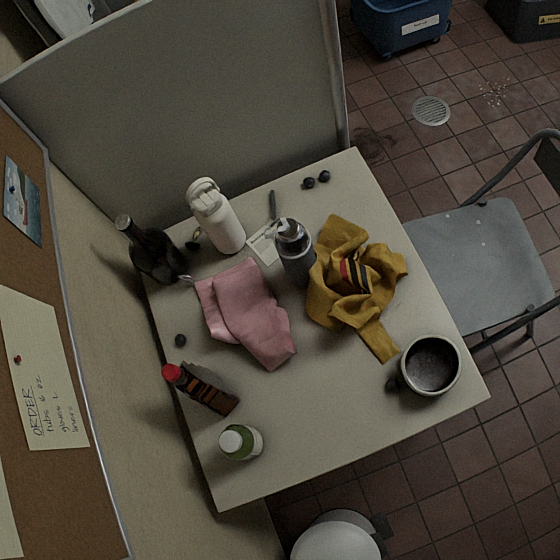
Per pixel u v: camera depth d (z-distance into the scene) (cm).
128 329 98.3
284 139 110.8
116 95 81.4
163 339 107.9
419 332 98.2
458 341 96.1
